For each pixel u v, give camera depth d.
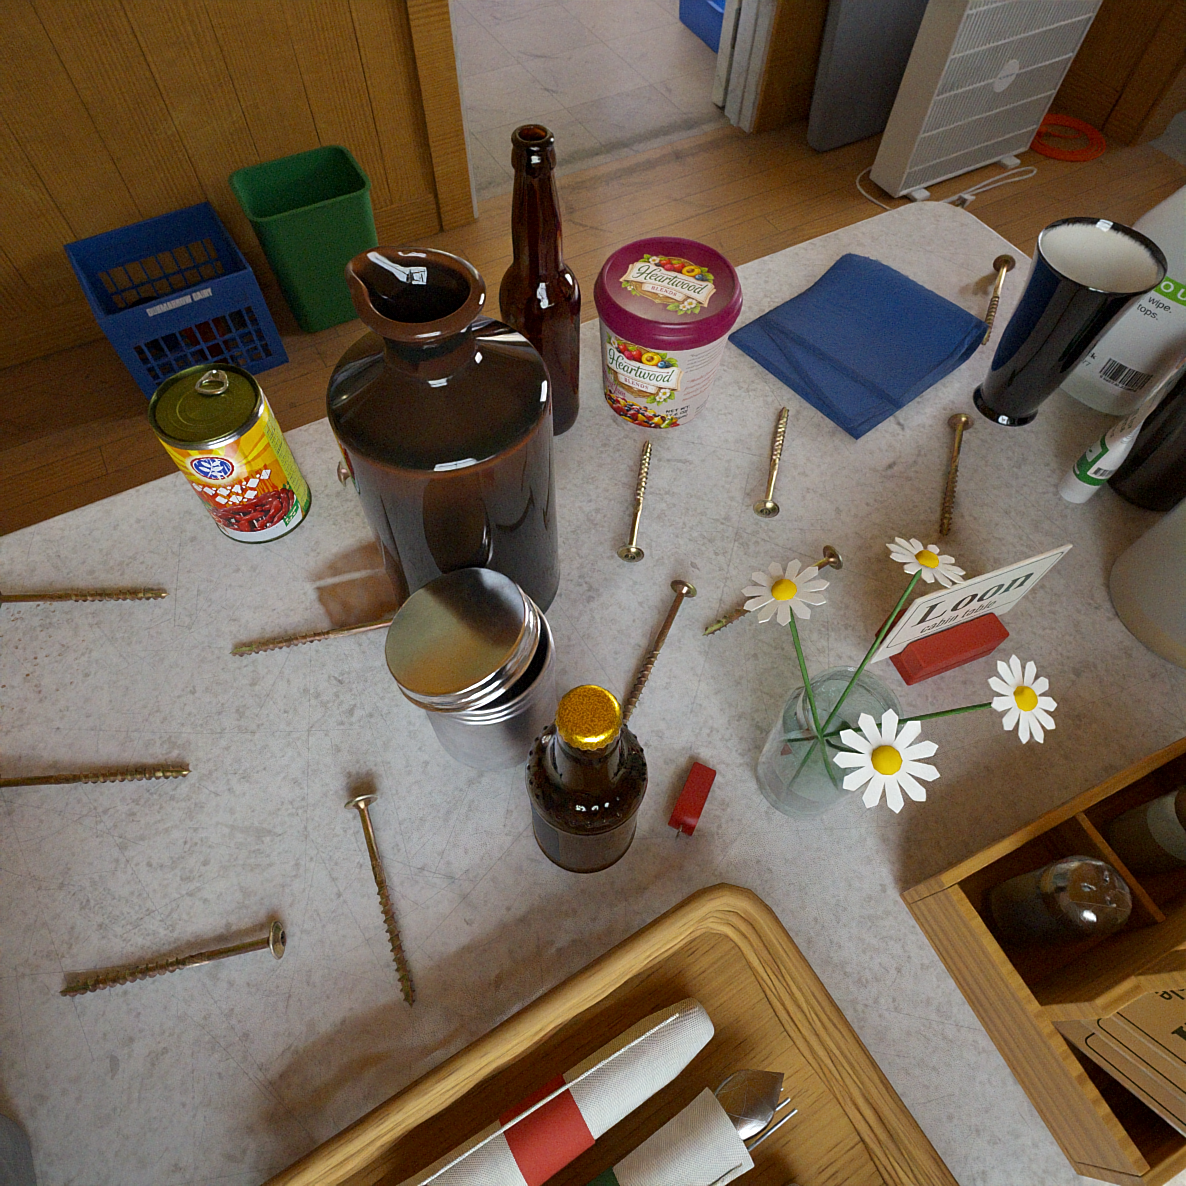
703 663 0.539
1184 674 0.541
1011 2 1.744
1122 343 0.618
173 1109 0.400
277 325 1.788
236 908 0.451
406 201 1.880
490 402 0.385
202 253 1.737
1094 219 0.568
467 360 0.381
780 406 0.668
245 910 0.451
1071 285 0.532
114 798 0.483
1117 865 0.424
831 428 0.656
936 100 1.867
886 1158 0.377
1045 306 0.561
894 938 0.449
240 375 0.525
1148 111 2.167
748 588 0.356
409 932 0.446
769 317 0.714
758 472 0.629
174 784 0.488
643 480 0.610
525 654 0.414
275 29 1.485
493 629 0.415
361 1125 0.342
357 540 0.588
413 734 0.508
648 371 0.592
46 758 0.496
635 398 0.624
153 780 0.489
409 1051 0.416
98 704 0.515
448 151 1.824
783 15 1.992
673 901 0.457
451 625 0.425
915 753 0.295
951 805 0.490
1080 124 2.294
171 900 0.453
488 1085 0.404
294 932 0.445
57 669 0.528
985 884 0.460
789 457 0.638
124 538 0.585
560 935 0.447
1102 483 0.597
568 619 0.555
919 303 0.690
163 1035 0.417
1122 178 2.161
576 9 2.630
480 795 0.488
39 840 0.469
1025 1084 0.406
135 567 0.572
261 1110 0.401
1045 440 0.653
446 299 0.379
